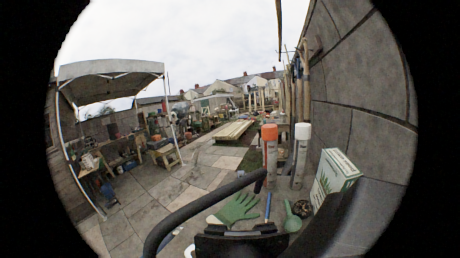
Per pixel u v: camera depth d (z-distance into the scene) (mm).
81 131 915
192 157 2456
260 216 296
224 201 397
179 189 1377
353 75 161
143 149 2379
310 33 346
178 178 1658
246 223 277
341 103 265
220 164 2037
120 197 935
